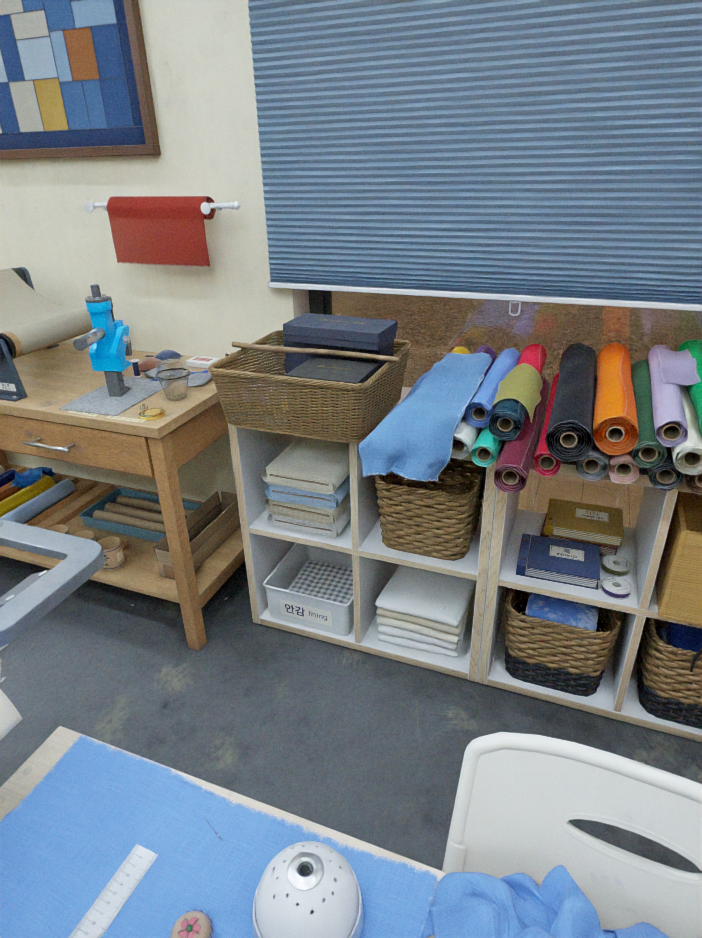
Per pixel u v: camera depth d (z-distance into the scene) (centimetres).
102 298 167.2
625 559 166.4
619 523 173.4
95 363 174.1
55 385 191.3
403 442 141.3
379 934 59.9
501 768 76.0
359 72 155.3
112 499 242.1
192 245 185.3
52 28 182.2
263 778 156.0
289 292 192.6
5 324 190.9
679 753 159.5
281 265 186.6
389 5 146.5
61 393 184.6
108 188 200.4
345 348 166.2
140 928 60.9
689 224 143.5
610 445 130.1
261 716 173.3
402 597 188.0
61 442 176.0
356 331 159.1
